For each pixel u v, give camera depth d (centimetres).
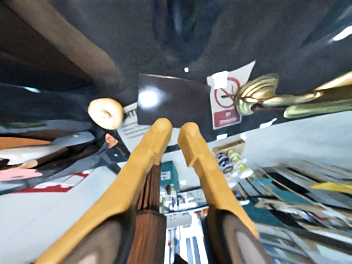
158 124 8.4
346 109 16.5
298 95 14.0
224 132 37.6
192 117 30.4
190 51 20.6
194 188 285.0
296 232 400.7
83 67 21.4
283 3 20.5
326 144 205.4
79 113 27.1
